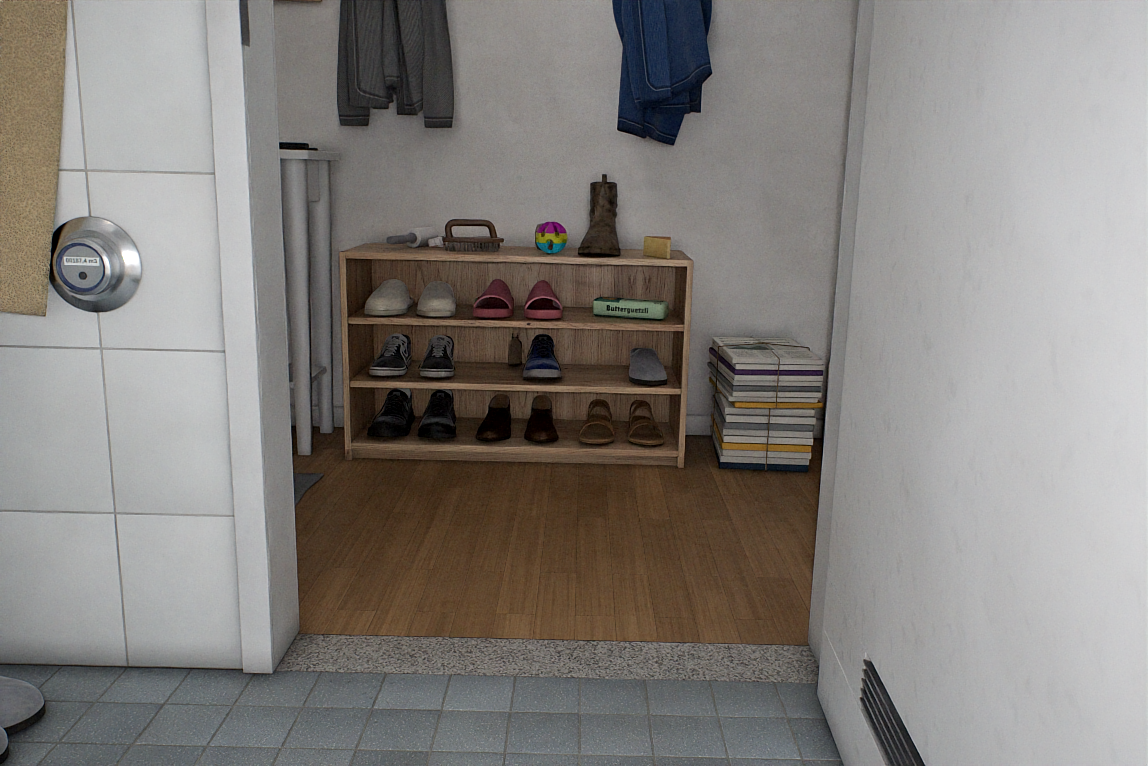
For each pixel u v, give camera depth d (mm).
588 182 2713
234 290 1342
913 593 995
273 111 1408
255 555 1426
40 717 1327
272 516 1448
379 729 1330
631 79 2529
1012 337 768
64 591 1452
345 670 1483
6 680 1337
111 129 1308
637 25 2499
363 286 2634
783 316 2792
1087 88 657
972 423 847
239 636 1467
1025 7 763
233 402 1376
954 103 918
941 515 919
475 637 1597
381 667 1494
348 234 2745
